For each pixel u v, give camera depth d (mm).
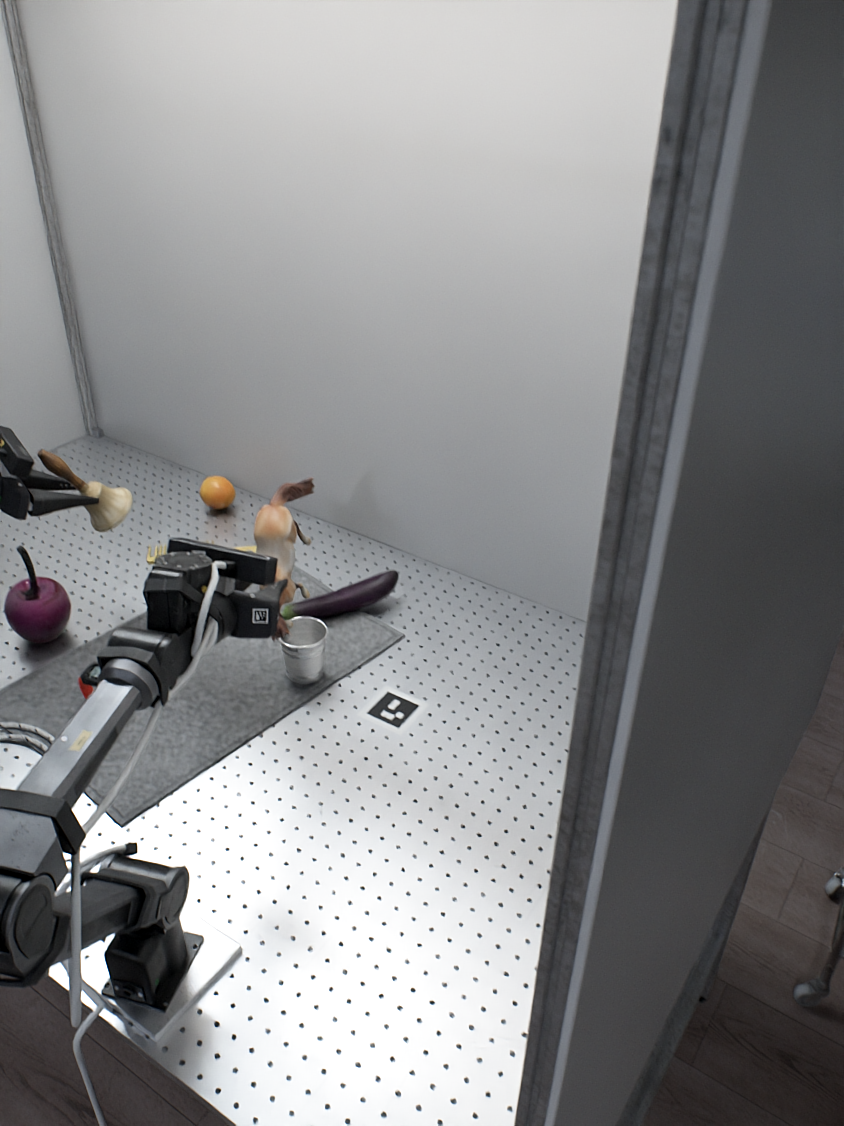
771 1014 1818
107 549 1773
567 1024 526
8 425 1982
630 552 356
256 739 1370
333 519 1851
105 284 1909
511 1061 989
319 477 1817
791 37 274
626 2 1129
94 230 1852
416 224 1435
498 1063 987
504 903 1148
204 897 1149
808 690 1182
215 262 1708
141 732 1372
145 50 1573
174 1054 990
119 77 1633
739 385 360
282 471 1870
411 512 1722
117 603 1635
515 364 1451
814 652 1067
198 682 1463
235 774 1314
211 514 1881
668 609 384
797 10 270
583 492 1490
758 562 534
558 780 1313
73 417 2115
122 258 1844
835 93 336
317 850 1209
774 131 290
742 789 890
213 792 1286
